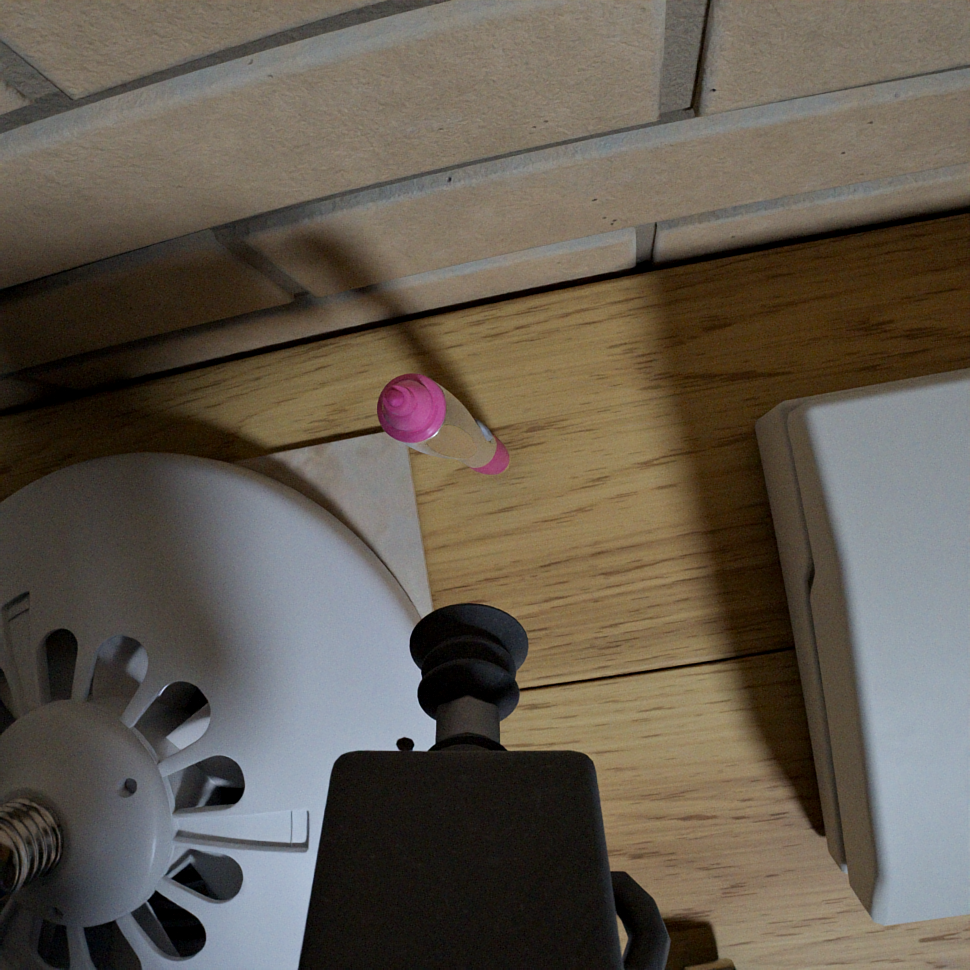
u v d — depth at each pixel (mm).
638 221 245
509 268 269
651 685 271
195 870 290
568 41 146
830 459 197
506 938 69
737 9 142
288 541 266
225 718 243
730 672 266
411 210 211
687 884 263
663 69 165
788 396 270
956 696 188
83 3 114
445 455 180
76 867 222
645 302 281
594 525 278
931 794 190
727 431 273
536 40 145
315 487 293
